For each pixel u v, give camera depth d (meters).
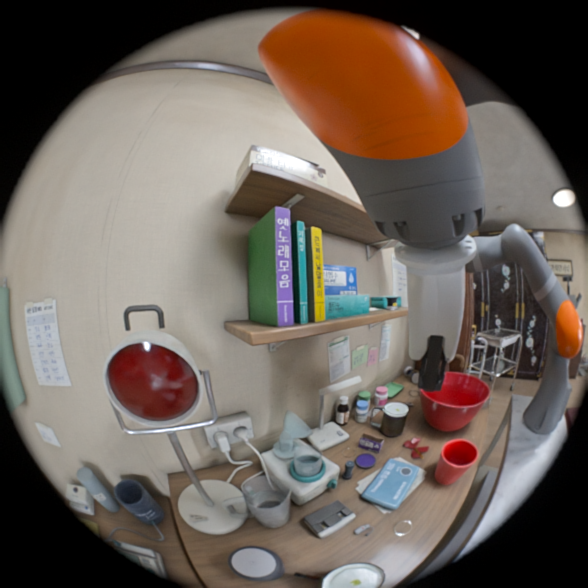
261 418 0.454
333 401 0.611
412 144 0.051
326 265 0.427
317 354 0.558
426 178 0.061
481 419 0.349
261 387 0.455
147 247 0.298
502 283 1.400
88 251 0.213
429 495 0.182
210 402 0.236
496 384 1.281
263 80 0.377
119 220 0.250
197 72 0.214
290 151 0.485
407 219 0.086
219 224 0.386
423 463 0.297
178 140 0.289
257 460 0.407
